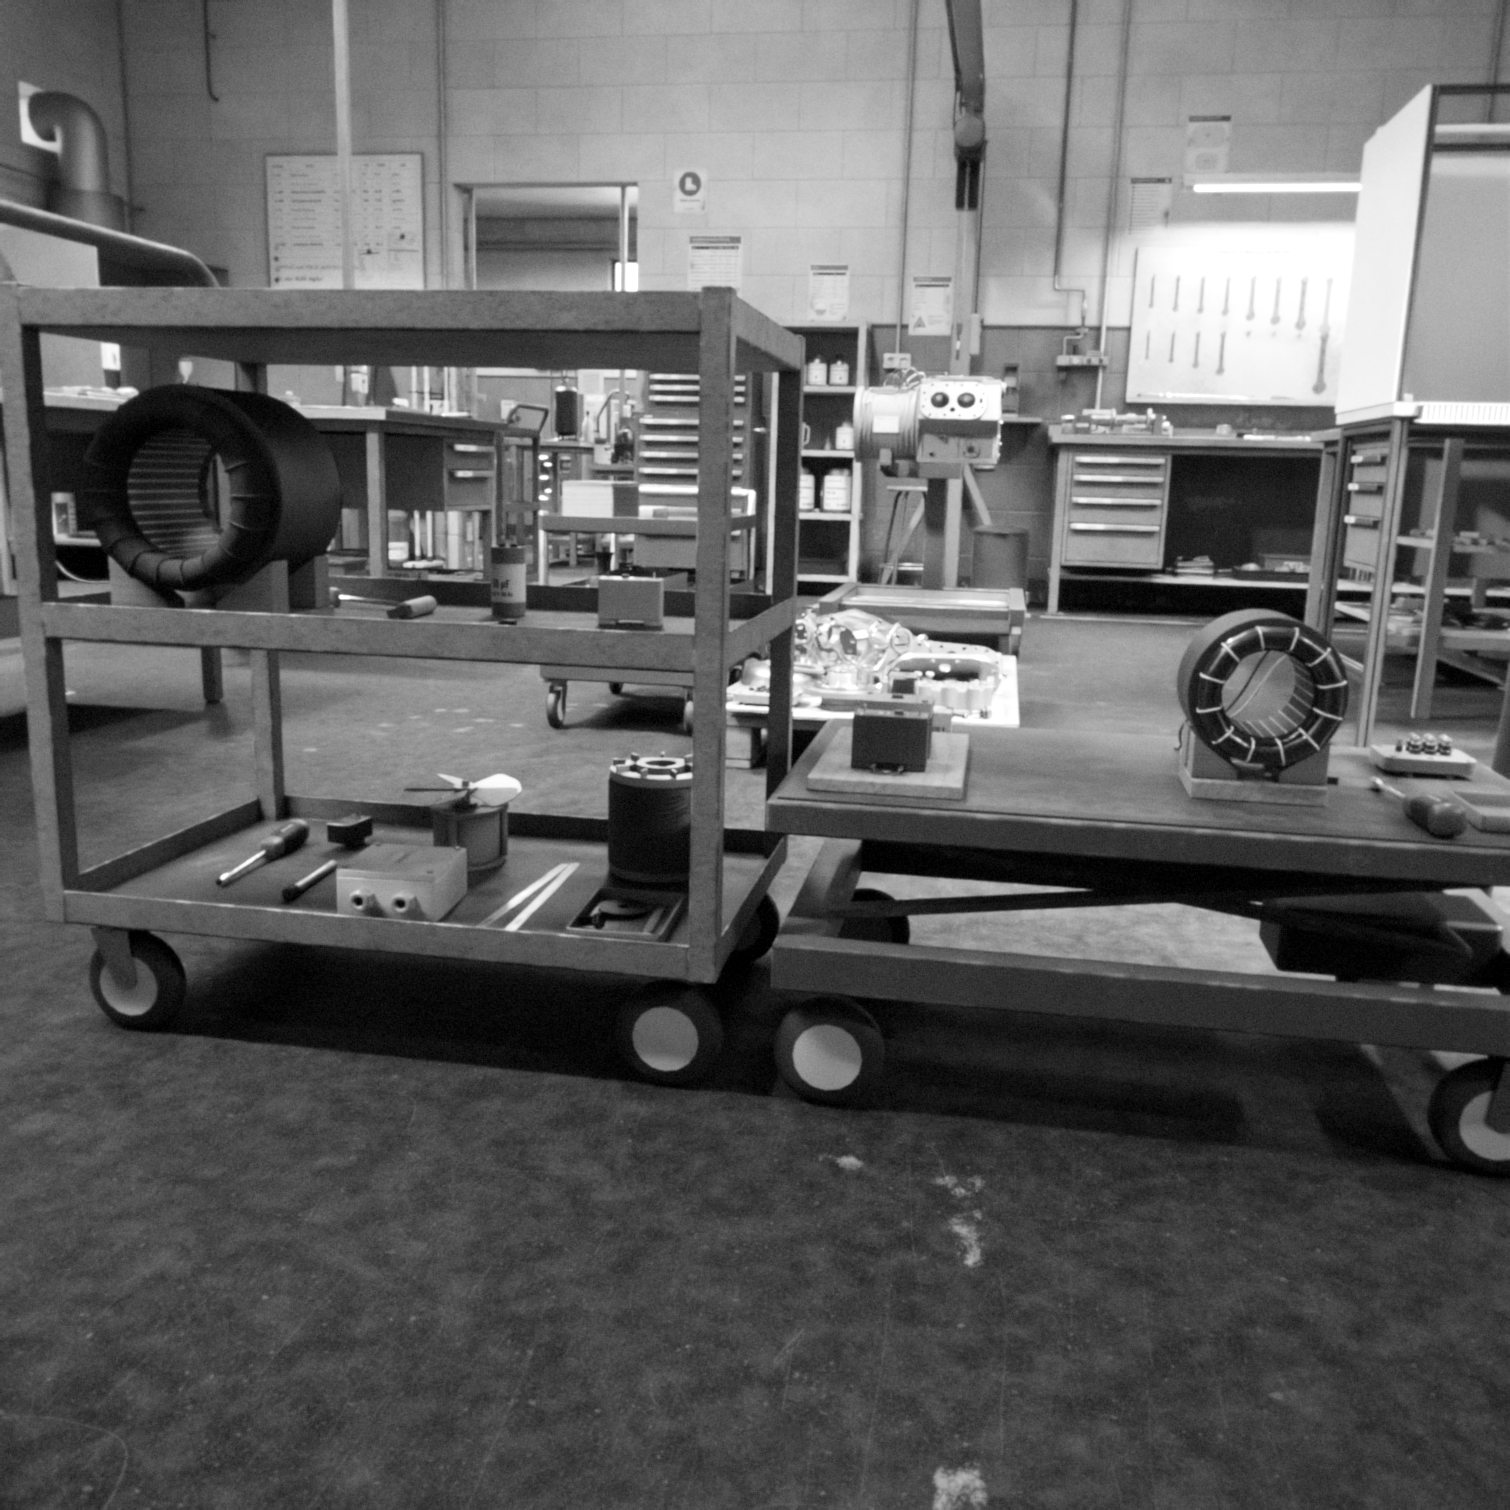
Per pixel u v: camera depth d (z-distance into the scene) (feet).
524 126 25.518
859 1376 3.436
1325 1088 5.162
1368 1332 3.674
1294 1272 3.946
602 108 25.206
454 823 5.892
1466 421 10.810
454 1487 3.025
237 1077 4.998
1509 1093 4.428
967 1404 3.344
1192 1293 3.829
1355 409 12.145
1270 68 23.141
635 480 24.831
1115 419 23.121
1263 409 24.183
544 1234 4.032
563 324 4.422
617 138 25.261
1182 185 22.884
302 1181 4.290
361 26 25.699
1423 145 10.585
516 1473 3.072
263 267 26.930
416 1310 3.653
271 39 26.045
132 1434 3.161
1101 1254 4.010
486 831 5.977
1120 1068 5.288
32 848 7.815
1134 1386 3.428
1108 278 24.166
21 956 6.137
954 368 24.447
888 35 24.103
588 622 5.825
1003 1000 4.594
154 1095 4.839
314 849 6.216
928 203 24.517
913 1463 3.138
